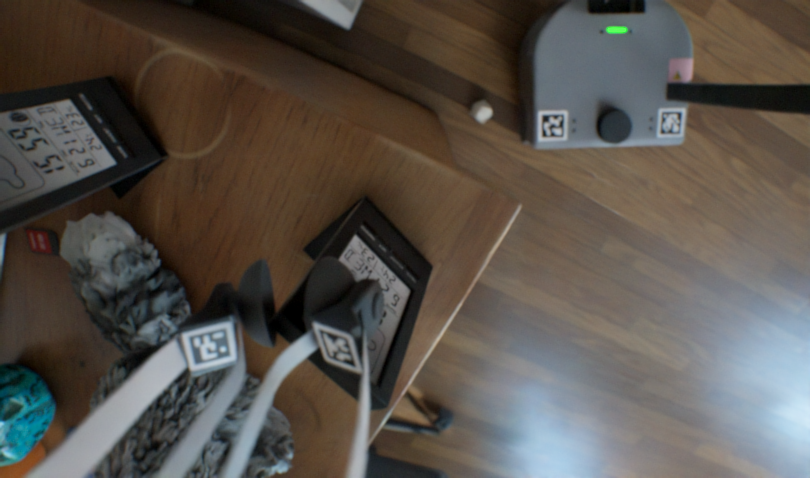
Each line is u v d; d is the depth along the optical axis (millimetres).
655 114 782
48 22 244
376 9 888
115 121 236
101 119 228
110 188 286
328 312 145
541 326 1167
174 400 267
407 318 228
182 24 503
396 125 478
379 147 264
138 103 261
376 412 349
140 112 264
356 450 90
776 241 1025
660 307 1123
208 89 256
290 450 335
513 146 985
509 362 1220
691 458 1351
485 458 1386
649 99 772
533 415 1297
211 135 267
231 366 335
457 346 1208
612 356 1194
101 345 346
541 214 1044
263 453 318
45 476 82
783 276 1063
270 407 348
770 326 1127
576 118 799
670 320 1137
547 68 768
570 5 722
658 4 706
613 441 1330
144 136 251
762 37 844
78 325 339
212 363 147
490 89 940
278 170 274
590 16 725
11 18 244
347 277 174
